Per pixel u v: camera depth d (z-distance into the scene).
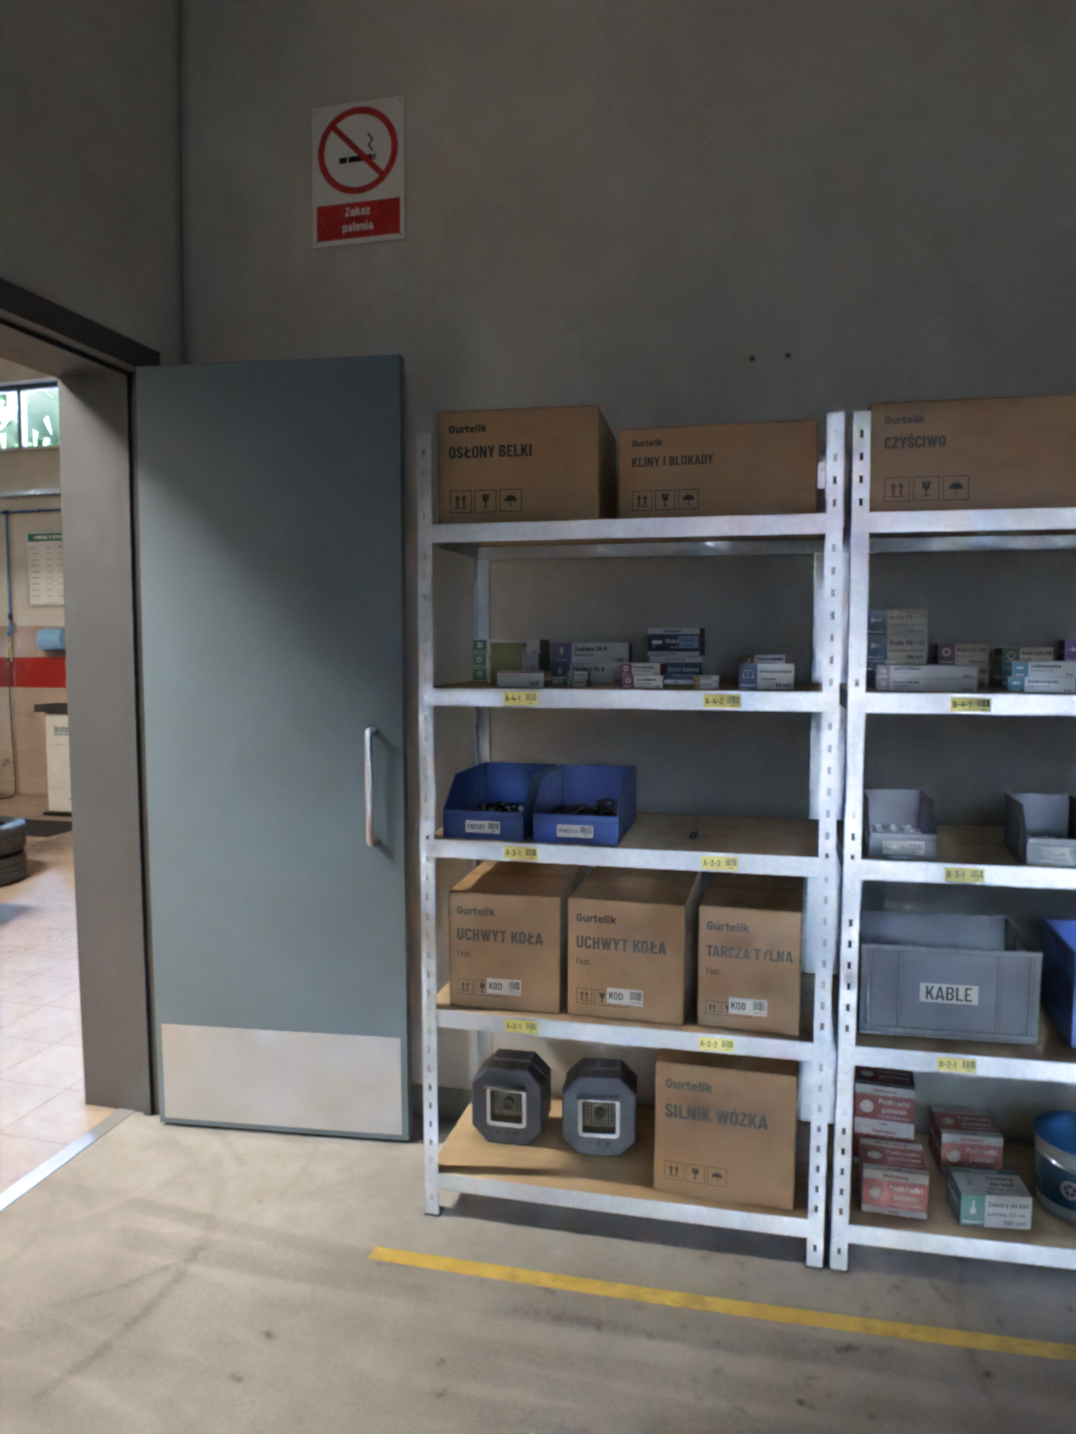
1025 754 2.531
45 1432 1.757
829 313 2.564
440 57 2.754
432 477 2.851
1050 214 2.422
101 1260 2.273
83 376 2.868
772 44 2.545
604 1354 1.978
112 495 2.874
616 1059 2.647
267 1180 2.632
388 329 2.849
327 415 2.698
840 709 2.627
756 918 2.265
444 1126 2.939
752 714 2.688
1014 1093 2.598
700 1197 2.349
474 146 2.750
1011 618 2.515
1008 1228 2.204
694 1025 2.324
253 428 2.728
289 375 2.703
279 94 2.875
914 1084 2.475
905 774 2.605
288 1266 2.262
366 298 2.858
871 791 2.395
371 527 2.706
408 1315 2.096
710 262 2.624
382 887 2.780
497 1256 2.306
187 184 2.966
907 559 2.564
